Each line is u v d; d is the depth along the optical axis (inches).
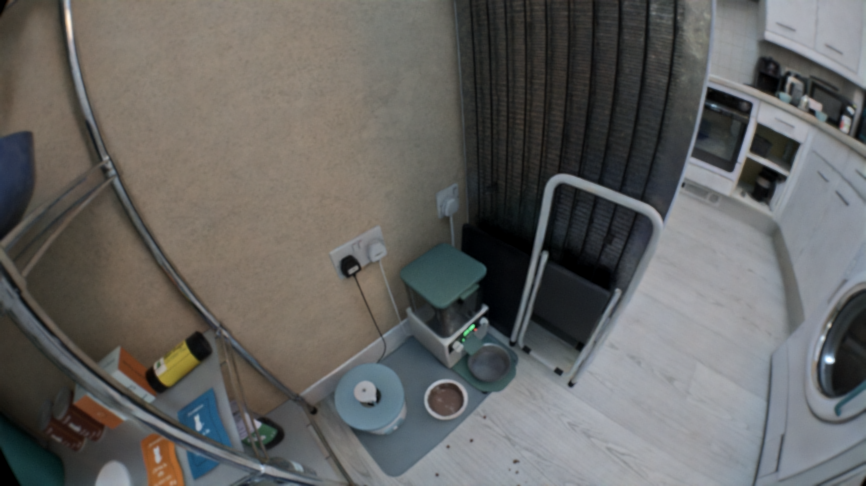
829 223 16.23
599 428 23.76
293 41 14.34
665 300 36.04
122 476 5.15
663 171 15.10
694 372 25.24
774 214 38.31
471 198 32.77
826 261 15.75
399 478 22.21
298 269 22.08
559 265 26.99
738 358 23.81
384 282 30.46
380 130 22.50
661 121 13.31
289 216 19.77
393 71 20.74
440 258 30.59
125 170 9.54
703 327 30.11
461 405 28.28
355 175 22.66
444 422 27.38
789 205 32.41
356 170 22.52
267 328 21.61
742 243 42.17
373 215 25.76
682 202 58.12
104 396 3.19
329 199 21.80
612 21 12.58
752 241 41.88
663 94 12.70
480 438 25.49
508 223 30.01
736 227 46.94
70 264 7.27
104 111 7.18
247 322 19.89
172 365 11.87
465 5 19.70
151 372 10.80
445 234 34.77
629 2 10.98
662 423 21.68
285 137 17.13
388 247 28.79
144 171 10.60
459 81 26.06
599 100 16.43
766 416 15.09
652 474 17.31
